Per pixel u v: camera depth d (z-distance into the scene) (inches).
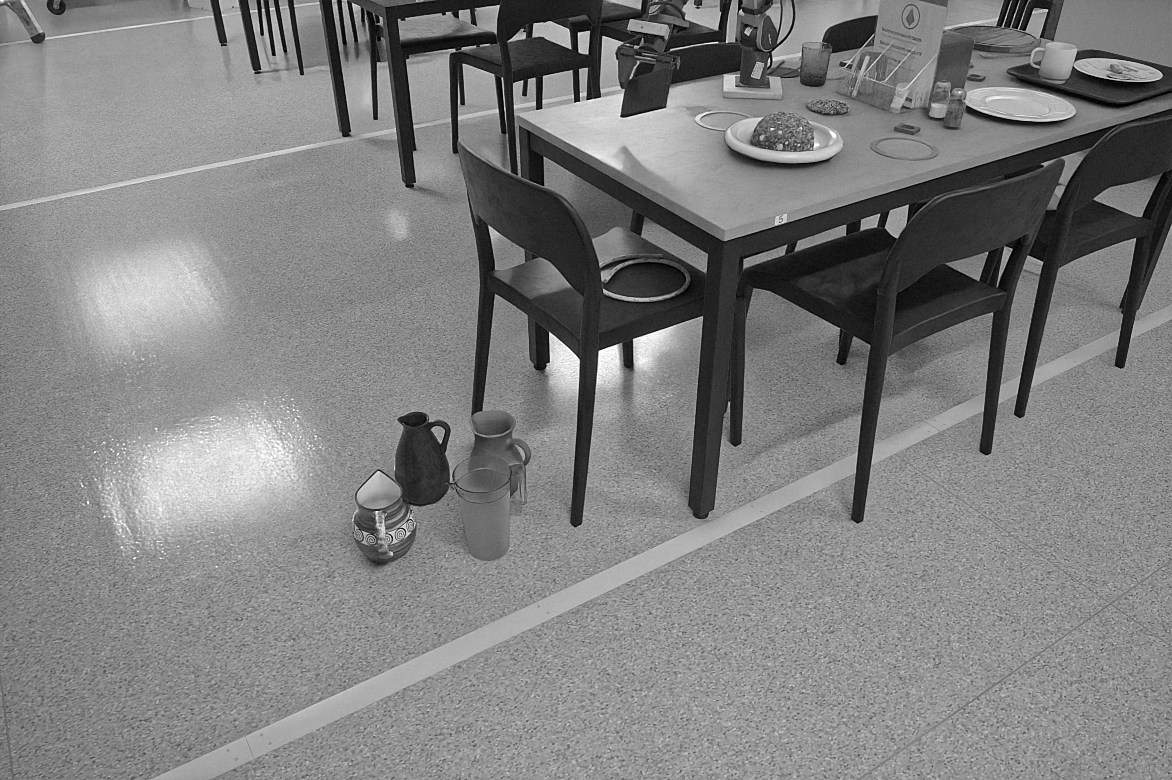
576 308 79.18
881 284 71.08
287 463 89.92
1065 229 86.02
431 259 126.64
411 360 105.37
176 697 67.31
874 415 77.75
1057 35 159.53
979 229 69.94
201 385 101.12
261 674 69.09
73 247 130.00
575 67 146.69
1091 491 86.56
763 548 80.33
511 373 103.16
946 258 70.65
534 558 79.31
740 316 82.75
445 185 148.69
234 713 66.22
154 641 71.62
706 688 68.18
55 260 126.61
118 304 116.24
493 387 100.86
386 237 132.49
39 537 81.18
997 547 80.39
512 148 144.55
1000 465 89.79
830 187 72.97
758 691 67.95
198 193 146.18
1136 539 81.16
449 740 64.49
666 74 77.85
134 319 113.10
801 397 99.36
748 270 85.61
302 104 184.15
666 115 87.68
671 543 80.73
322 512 84.08
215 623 73.17
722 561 79.03
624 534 81.78
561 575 77.66
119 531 81.88
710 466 79.74
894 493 86.36
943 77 89.95
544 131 84.33
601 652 70.94
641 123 85.72
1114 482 87.64
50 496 85.75
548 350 102.62
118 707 66.54
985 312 81.85
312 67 206.62
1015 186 68.63
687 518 83.51
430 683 68.50
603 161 77.56
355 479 87.95
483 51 149.57
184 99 187.35
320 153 160.96
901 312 78.70
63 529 82.05
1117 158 81.83
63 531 81.84
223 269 124.22
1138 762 62.87
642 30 79.95
